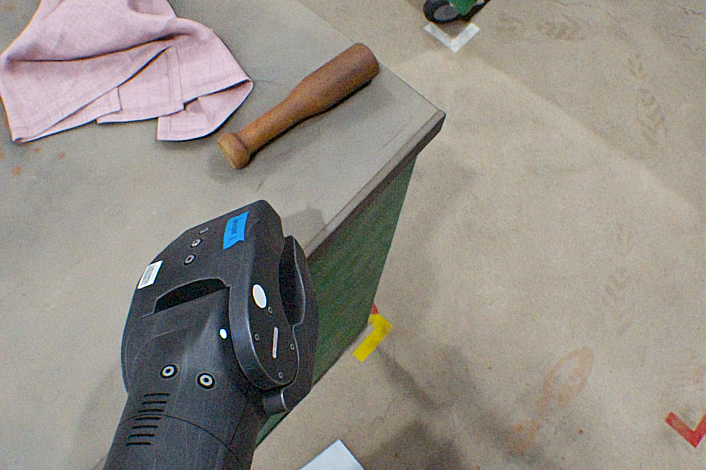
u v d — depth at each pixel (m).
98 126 0.586
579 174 1.531
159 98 0.590
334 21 1.621
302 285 0.419
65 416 0.512
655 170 1.544
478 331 1.416
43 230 0.556
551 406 1.375
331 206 0.572
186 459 0.298
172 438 0.304
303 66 0.611
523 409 1.371
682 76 1.628
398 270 1.447
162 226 0.561
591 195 1.517
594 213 1.505
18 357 0.523
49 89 0.587
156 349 0.349
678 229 1.503
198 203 0.568
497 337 1.413
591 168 1.537
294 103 0.570
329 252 0.633
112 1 0.572
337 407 1.358
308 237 0.564
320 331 0.908
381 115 0.599
